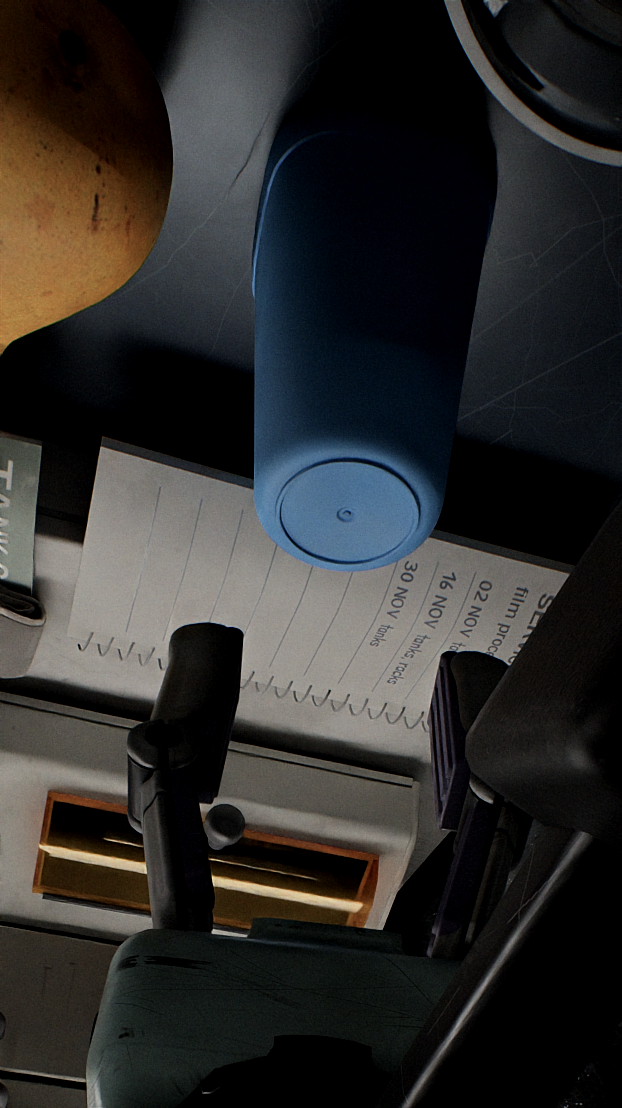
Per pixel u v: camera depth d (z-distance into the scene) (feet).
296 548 1.081
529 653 0.274
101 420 1.395
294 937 0.510
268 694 1.624
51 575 1.441
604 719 0.218
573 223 1.139
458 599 1.418
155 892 0.573
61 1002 1.736
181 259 1.204
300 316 1.013
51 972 1.747
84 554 1.378
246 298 1.236
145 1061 0.445
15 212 0.958
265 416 1.026
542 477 1.415
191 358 1.307
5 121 0.917
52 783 1.636
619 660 0.220
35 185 0.944
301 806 1.690
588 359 1.267
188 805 0.604
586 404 1.318
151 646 1.524
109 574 1.405
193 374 1.325
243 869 1.822
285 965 0.482
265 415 1.026
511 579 1.408
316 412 0.980
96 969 1.765
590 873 0.274
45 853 1.706
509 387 1.305
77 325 1.284
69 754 1.631
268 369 1.035
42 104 0.917
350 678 1.548
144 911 1.767
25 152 0.929
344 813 1.703
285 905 1.818
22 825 1.673
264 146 1.100
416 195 1.043
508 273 1.188
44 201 0.952
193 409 1.368
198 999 0.465
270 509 1.044
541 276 1.188
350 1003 0.469
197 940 0.489
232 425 1.383
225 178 1.128
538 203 1.125
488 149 1.086
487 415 1.340
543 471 1.406
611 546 0.264
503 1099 0.321
